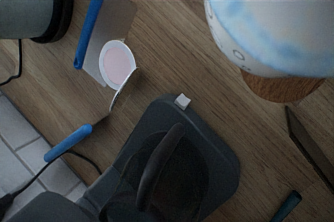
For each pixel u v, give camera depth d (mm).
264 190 340
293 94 226
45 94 494
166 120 330
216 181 325
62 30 396
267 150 319
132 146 375
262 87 236
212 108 336
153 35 340
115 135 439
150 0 325
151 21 334
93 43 384
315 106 276
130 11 342
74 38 408
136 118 404
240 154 339
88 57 398
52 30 397
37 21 351
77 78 436
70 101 465
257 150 326
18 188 441
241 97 312
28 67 491
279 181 326
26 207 146
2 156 460
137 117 402
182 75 340
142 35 348
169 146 229
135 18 344
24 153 491
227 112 328
